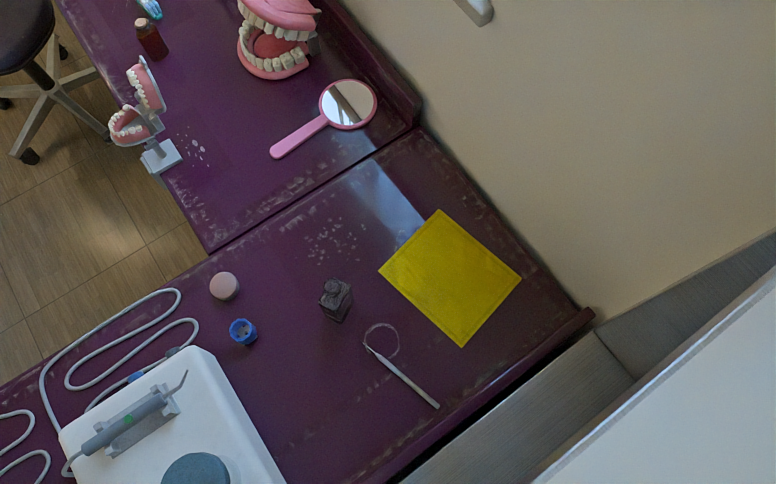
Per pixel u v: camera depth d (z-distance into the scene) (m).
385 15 0.882
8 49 1.564
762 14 0.367
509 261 0.874
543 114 0.654
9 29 1.586
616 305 0.762
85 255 1.832
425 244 0.883
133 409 0.692
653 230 0.597
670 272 0.613
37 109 1.907
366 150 0.951
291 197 0.917
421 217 0.903
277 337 0.830
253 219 0.903
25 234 1.861
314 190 0.931
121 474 0.668
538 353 0.775
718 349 0.237
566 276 0.846
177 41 1.041
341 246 0.884
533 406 0.740
